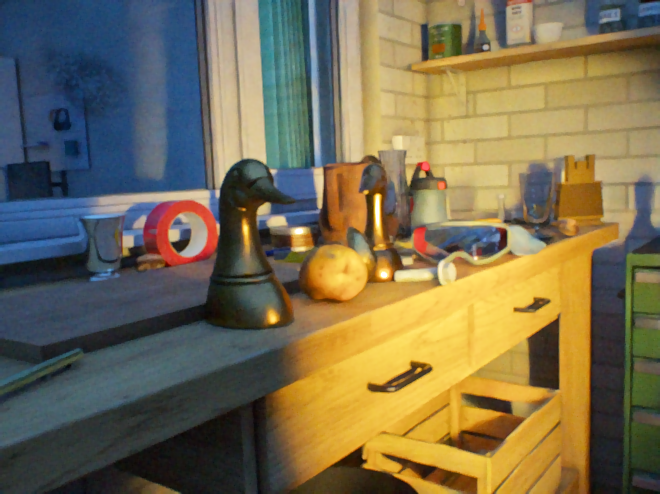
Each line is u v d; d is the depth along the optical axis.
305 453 0.717
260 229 1.437
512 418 1.684
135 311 0.697
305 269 0.777
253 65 1.522
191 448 0.706
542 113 1.914
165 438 0.500
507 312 1.196
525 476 1.416
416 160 2.006
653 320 1.386
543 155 1.927
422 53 2.082
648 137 1.754
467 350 1.058
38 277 1.062
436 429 1.704
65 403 0.466
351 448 0.818
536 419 1.462
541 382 2.014
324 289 0.764
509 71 1.957
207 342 0.624
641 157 1.770
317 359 0.653
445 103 2.092
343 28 1.815
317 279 0.762
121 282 0.903
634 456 1.468
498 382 1.695
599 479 1.943
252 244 0.697
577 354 1.684
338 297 0.774
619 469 1.905
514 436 1.351
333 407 0.757
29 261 1.049
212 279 0.701
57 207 1.152
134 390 0.489
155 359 0.572
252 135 1.528
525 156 1.959
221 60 1.455
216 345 0.611
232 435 0.664
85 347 0.600
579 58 1.834
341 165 1.347
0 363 0.579
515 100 1.957
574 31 1.834
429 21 2.091
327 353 0.667
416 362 0.897
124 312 0.694
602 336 1.888
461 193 2.097
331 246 0.781
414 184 1.481
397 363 0.874
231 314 0.674
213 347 0.604
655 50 1.720
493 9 1.963
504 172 2.004
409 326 0.805
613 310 1.861
